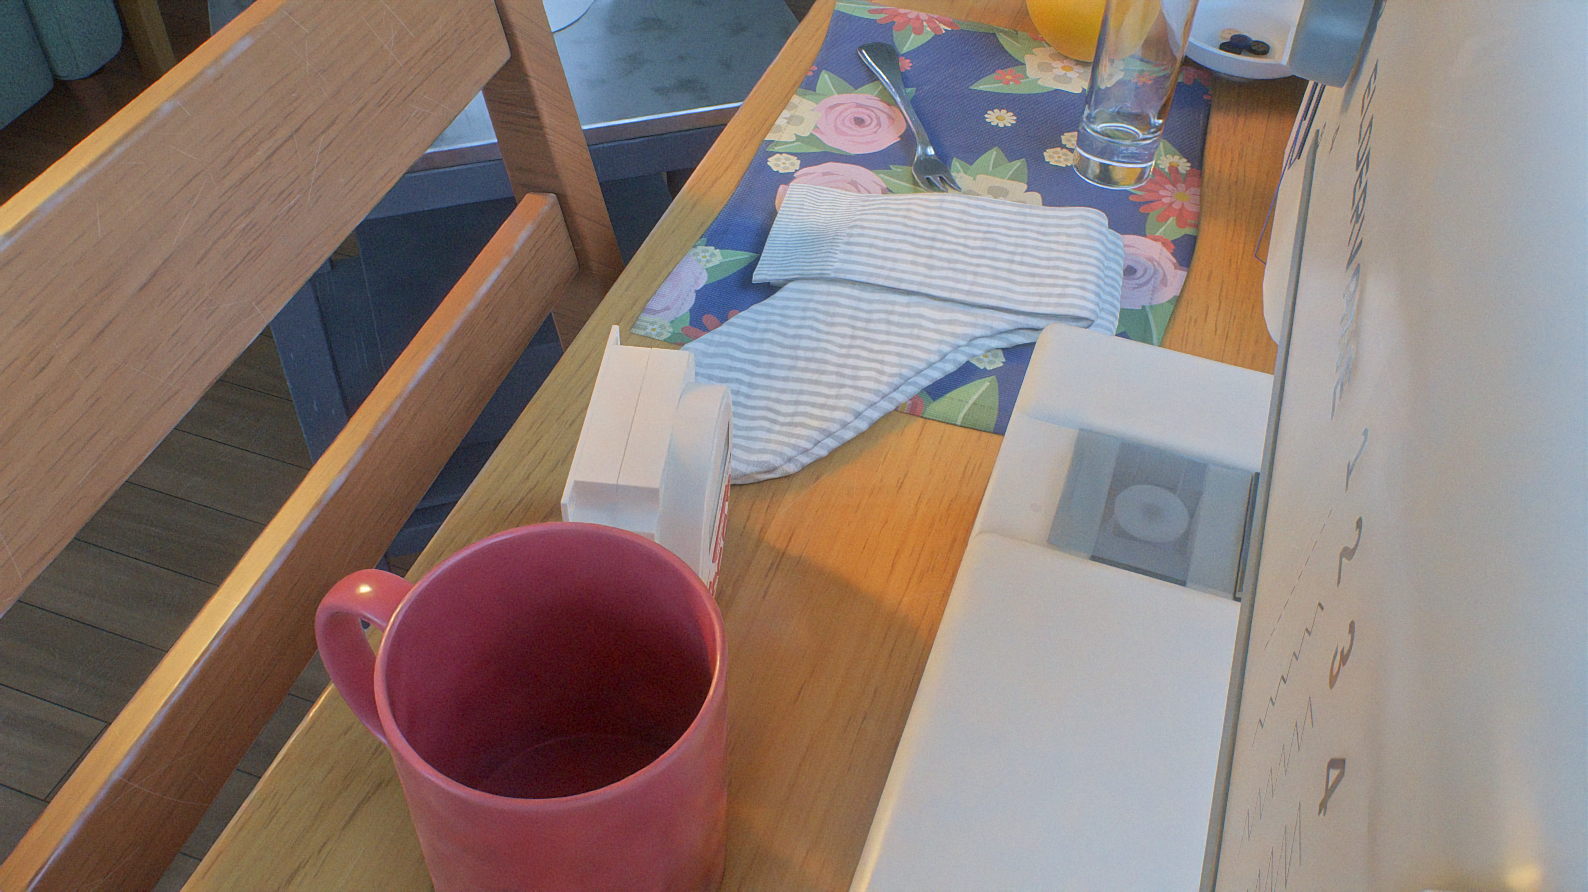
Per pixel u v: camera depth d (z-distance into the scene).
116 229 0.386
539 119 0.594
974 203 0.582
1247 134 0.662
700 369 0.515
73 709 1.260
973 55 0.704
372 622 0.338
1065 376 0.407
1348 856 0.093
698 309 0.552
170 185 0.404
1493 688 0.086
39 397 0.367
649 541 0.339
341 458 0.498
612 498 0.385
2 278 0.353
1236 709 0.155
